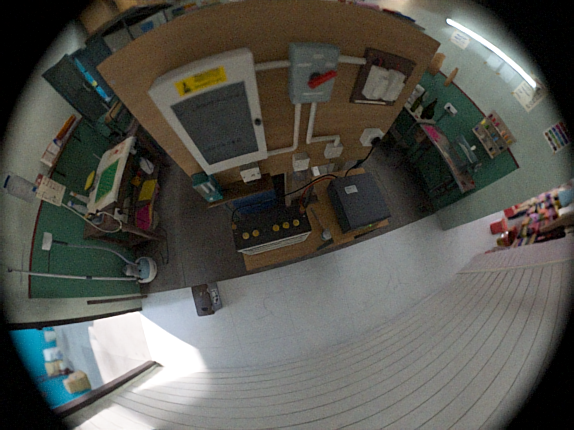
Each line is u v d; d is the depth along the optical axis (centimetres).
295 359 122.9
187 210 169.7
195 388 83.8
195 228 163.4
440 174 141.6
